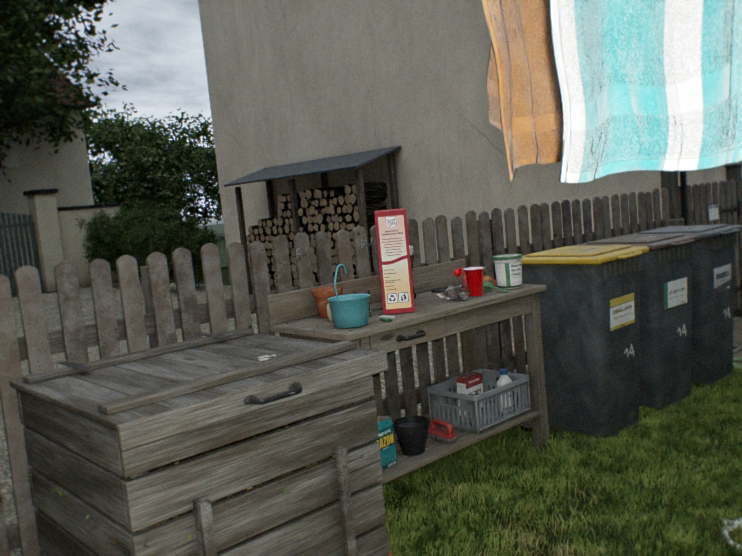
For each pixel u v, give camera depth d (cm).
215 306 293.4
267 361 213.1
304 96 1061.5
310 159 1071.2
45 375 224.6
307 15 1031.5
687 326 407.7
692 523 264.0
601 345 351.3
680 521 261.8
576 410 366.0
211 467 189.6
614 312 356.1
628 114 76.0
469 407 320.0
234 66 1185.0
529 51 140.3
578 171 82.2
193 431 186.0
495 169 824.5
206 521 184.4
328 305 293.0
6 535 243.7
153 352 247.5
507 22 134.4
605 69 76.3
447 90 860.7
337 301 271.6
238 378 201.4
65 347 255.6
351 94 985.9
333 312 275.5
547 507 288.2
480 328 401.0
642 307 390.4
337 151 1023.6
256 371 205.2
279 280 313.5
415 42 887.7
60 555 221.5
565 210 452.5
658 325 388.5
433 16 861.2
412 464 290.3
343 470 213.5
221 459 191.5
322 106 1034.4
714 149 71.2
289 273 316.9
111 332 265.8
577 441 364.7
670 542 251.6
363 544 224.3
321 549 211.1
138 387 204.1
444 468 331.4
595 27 77.4
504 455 348.6
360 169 993.1
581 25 80.3
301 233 320.8
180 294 283.4
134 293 271.2
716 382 435.3
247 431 196.5
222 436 191.6
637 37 76.3
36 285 248.6
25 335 246.6
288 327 289.1
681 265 399.6
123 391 201.0
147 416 174.2
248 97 1167.6
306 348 237.5
